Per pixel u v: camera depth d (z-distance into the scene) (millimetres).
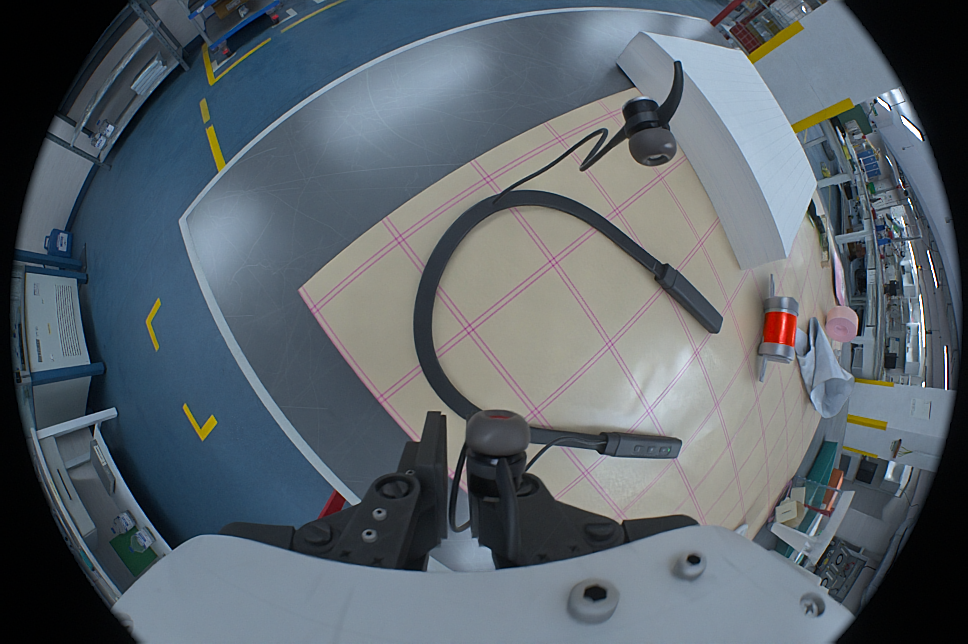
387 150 137
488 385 144
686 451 167
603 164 156
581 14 161
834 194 2049
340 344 132
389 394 136
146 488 642
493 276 144
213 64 719
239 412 842
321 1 837
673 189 165
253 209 124
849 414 881
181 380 779
